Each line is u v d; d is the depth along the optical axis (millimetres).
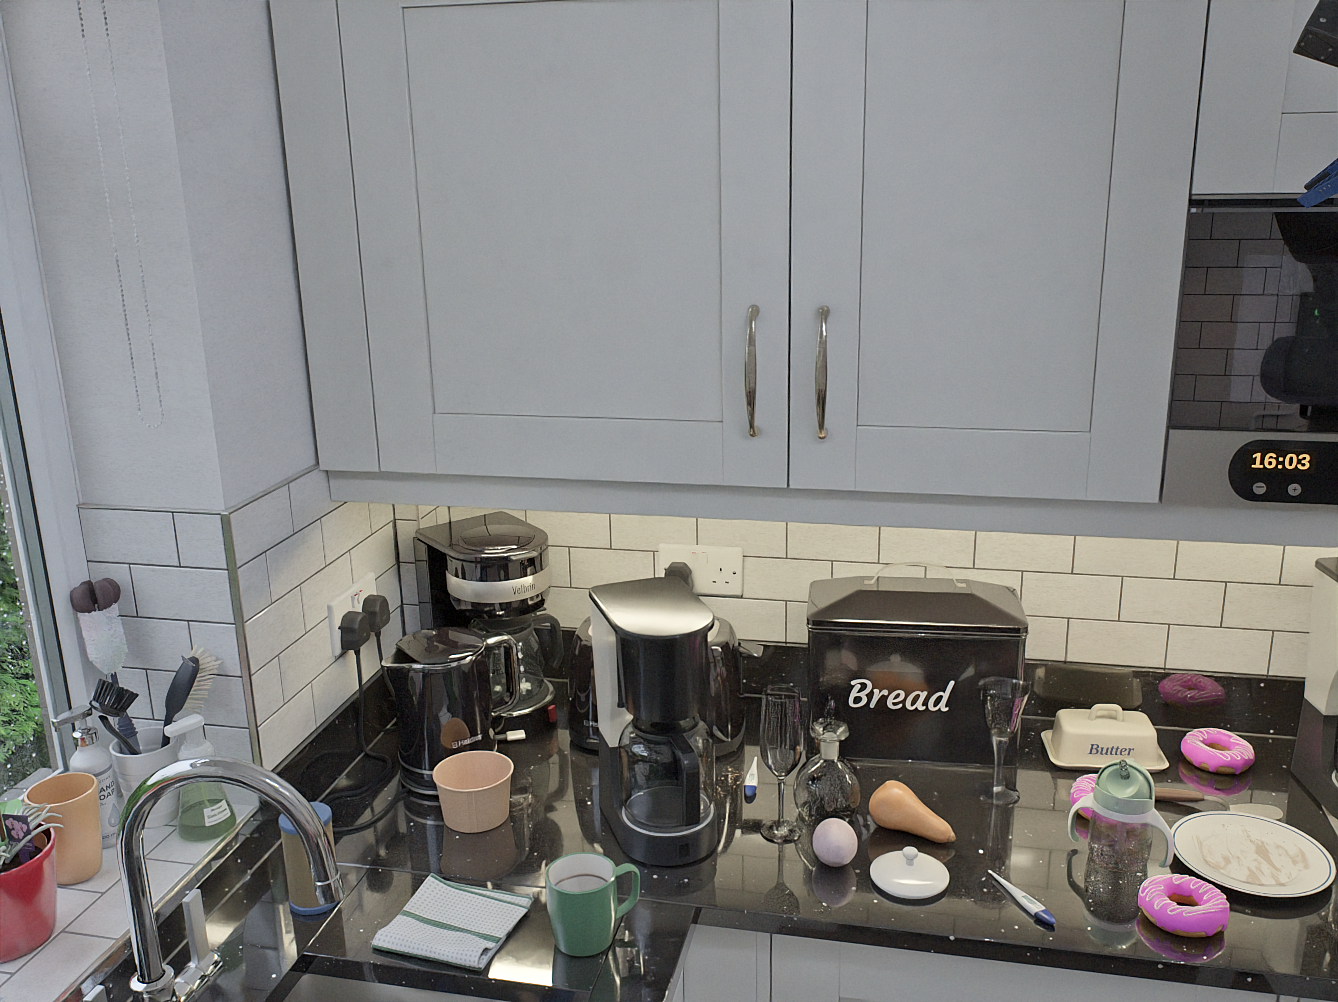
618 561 2107
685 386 1631
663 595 1657
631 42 1519
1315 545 1524
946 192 1487
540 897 1559
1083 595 1944
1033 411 1539
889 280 1532
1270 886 1530
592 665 1884
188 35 1450
